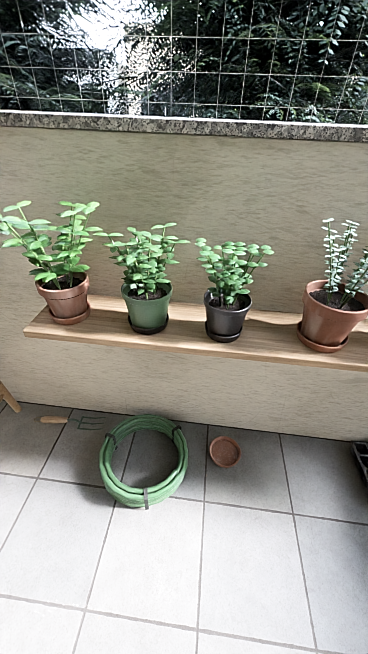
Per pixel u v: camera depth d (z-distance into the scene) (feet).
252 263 1.872
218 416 3.742
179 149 1.924
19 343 3.316
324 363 2.056
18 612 2.382
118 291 2.700
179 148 1.921
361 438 3.674
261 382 3.244
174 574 2.611
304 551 2.781
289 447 3.653
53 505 3.032
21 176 2.154
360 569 2.684
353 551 2.794
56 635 2.285
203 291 2.591
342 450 3.644
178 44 12.224
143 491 2.924
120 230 2.325
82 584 2.535
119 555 2.709
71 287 2.218
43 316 2.373
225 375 3.243
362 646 2.291
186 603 2.459
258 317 2.464
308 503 3.129
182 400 3.621
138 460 3.453
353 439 3.707
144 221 2.256
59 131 1.942
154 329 2.177
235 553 2.751
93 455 3.484
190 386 3.433
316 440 3.745
